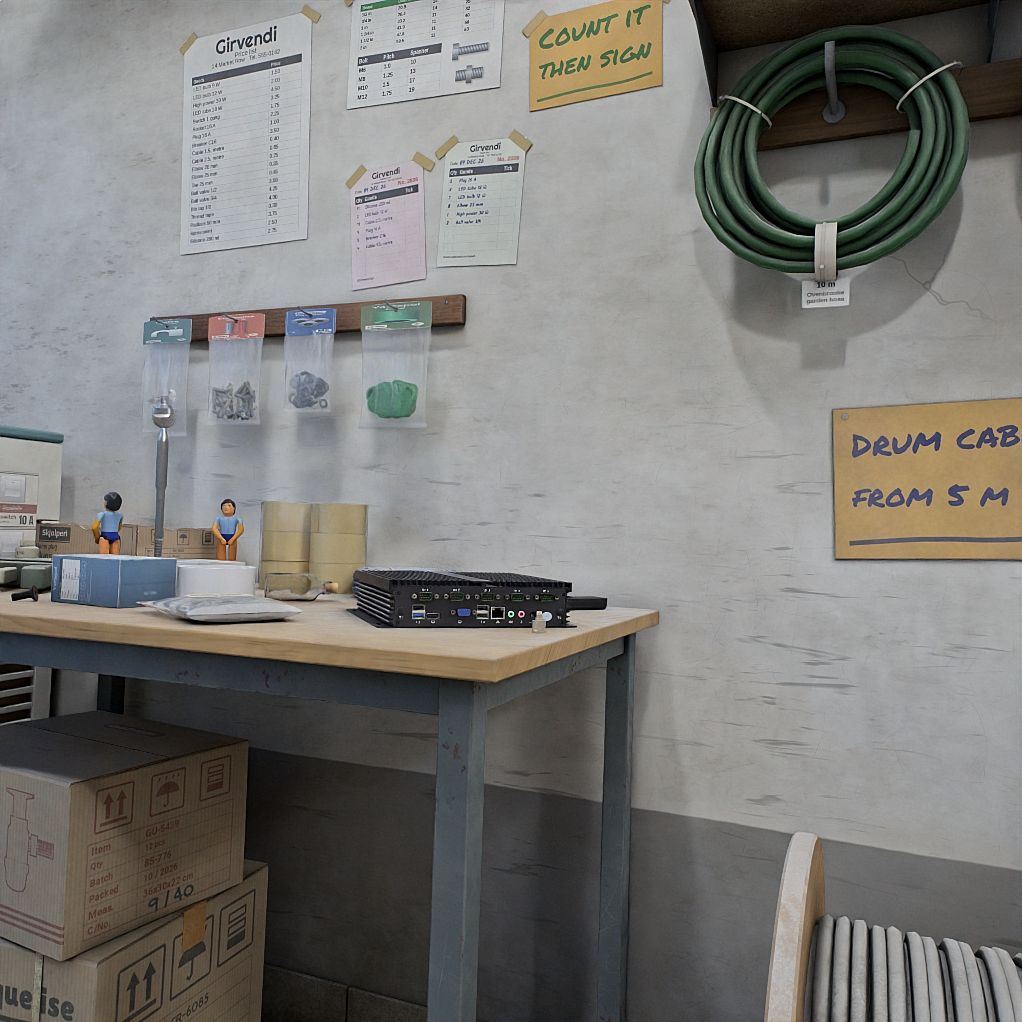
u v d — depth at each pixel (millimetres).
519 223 1477
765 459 1311
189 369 1739
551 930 1412
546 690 1430
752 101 1244
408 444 1544
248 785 1649
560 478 1434
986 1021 791
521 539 1456
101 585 1107
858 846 1244
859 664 1252
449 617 997
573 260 1439
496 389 1483
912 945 891
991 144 1213
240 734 1660
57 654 1011
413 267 1552
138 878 1210
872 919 1235
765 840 1292
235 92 1717
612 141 1420
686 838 1336
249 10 1712
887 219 1173
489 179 1501
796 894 837
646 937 1354
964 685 1201
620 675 1307
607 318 1413
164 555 1503
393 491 1553
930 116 1147
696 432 1352
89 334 1844
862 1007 812
